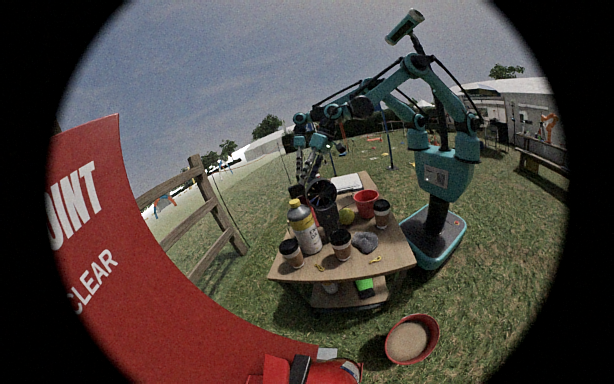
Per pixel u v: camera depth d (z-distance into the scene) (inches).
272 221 78.06
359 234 17.98
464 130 10.79
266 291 35.94
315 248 18.24
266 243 60.97
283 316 26.36
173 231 26.11
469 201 32.71
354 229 20.85
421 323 10.13
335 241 14.32
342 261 15.99
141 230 2.10
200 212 38.28
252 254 55.44
